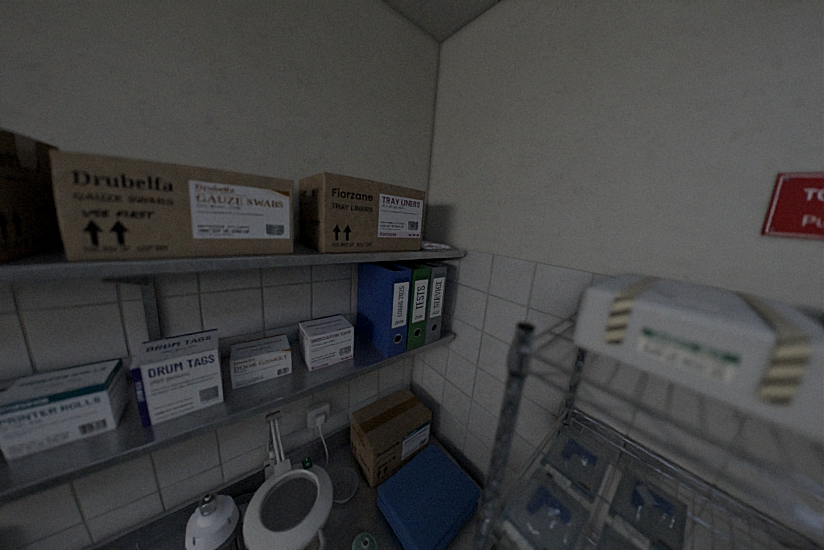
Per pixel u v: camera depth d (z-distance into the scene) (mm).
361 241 646
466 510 769
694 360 230
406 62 884
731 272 420
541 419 725
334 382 652
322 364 692
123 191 358
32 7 377
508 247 785
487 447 897
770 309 263
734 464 420
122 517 606
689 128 449
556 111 642
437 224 1045
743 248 406
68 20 408
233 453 767
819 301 343
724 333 215
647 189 508
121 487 596
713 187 431
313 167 756
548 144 666
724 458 179
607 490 593
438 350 1086
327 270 854
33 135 414
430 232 1084
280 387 600
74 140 449
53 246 403
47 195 390
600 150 571
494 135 799
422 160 1026
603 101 558
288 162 709
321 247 594
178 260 401
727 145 412
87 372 437
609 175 561
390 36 824
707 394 226
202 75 550
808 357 174
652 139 495
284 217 518
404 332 793
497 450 352
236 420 510
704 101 429
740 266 410
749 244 400
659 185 492
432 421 1148
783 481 373
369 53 791
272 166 685
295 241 766
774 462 381
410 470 876
